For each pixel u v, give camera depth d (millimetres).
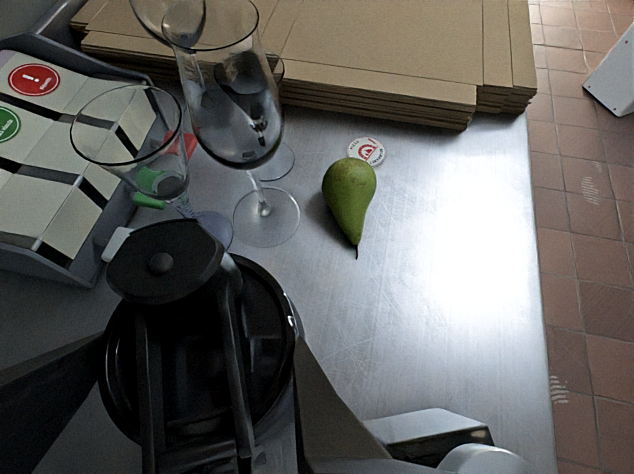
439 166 428
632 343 1193
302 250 376
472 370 318
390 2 518
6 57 362
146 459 91
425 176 421
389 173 424
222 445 94
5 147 323
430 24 491
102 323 340
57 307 348
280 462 286
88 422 300
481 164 429
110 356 114
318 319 341
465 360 322
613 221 1416
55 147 331
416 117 450
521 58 455
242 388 100
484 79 437
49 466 286
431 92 426
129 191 388
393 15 502
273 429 138
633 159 1567
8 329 338
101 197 403
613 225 1408
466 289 354
